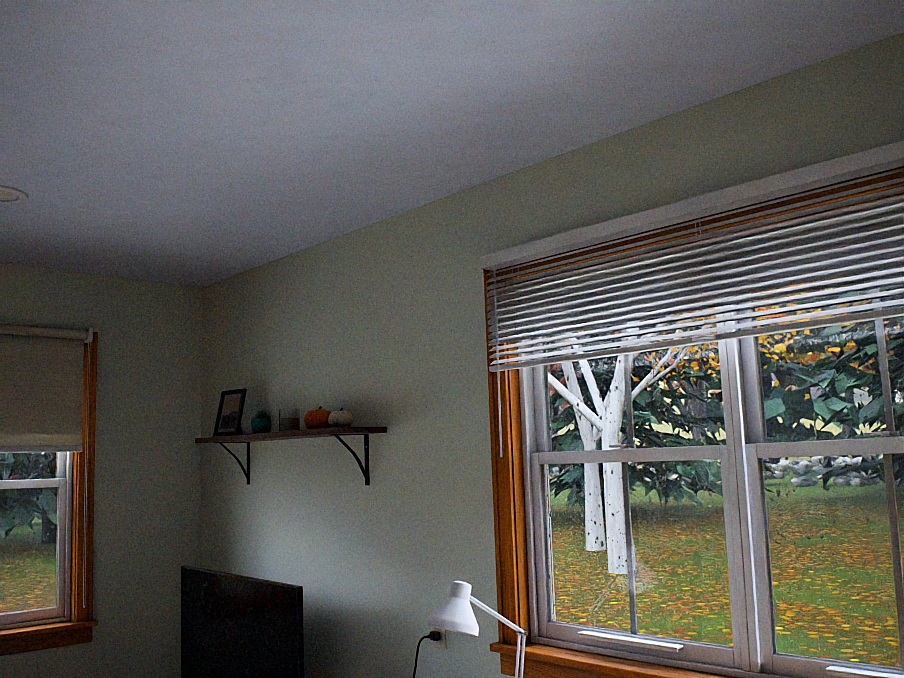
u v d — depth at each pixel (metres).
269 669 2.863
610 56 1.799
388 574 2.812
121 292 3.719
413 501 2.747
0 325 3.260
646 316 2.063
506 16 1.618
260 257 3.477
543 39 1.715
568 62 1.822
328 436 3.105
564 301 2.265
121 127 2.075
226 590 3.124
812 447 1.846
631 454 2.202
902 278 1.633
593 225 2.184
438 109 2.052
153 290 3.831
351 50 1.734
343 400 3.081
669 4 1.588
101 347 3.620
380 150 2.314
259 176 2.486
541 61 1.814
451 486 2.619
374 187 2.631
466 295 2.638
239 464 3.535
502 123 2.154
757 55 1.808
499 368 2.419
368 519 2.916
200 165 2.371
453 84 1.915
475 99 2.001
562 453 2.375
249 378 3.608
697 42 1.744
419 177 2.553
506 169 2.508
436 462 2.679
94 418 3.536
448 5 1.571
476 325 2.594
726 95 2.011
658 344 2.029
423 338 2.775
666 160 2.126
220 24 1.603
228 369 3.755
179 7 1.534
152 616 3.614
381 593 2.832
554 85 1.937
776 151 1.904
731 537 1.972
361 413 2.994
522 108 2.063
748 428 2.003
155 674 3.584
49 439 3.371
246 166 2.397
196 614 3.290
